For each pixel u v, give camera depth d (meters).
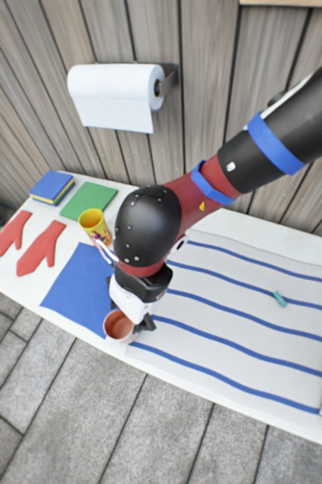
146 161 0.795
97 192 0.879
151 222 0.272
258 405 0.479
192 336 0.583
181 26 0.407
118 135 0.737
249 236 0.725
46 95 0.692
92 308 0.649
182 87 0.521
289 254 0.677
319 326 0.555
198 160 0.699
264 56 0.393
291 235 0.711
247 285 0.640
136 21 0.423
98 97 0.492
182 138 0.654
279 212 0.734
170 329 0.598
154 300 0.371
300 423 0.448
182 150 0.691
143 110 0.481
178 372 0.538
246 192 0.328
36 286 0.705
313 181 0.580
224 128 0.572
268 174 0.281
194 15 0.379
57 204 0.883
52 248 0.769
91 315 0.638
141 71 0.426
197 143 0.645
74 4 0.431
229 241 0.721
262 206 0.747
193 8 0.370
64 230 0.815
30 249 0.776
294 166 0.257
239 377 0.517
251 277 0.651
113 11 0.420
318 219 0.681
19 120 0.856
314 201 0.632
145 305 0.432
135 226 0.278
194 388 0.516
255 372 0.518
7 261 0.770
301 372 0.504
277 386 0.495
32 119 0.822
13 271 0.744
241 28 0.369
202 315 0.610
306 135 0.221
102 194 0.871
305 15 0.318
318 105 0.199
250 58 0.406
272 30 0.353
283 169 0.262
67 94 0.660
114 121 0.539
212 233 0.745
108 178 0.974
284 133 0.233
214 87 0.486
